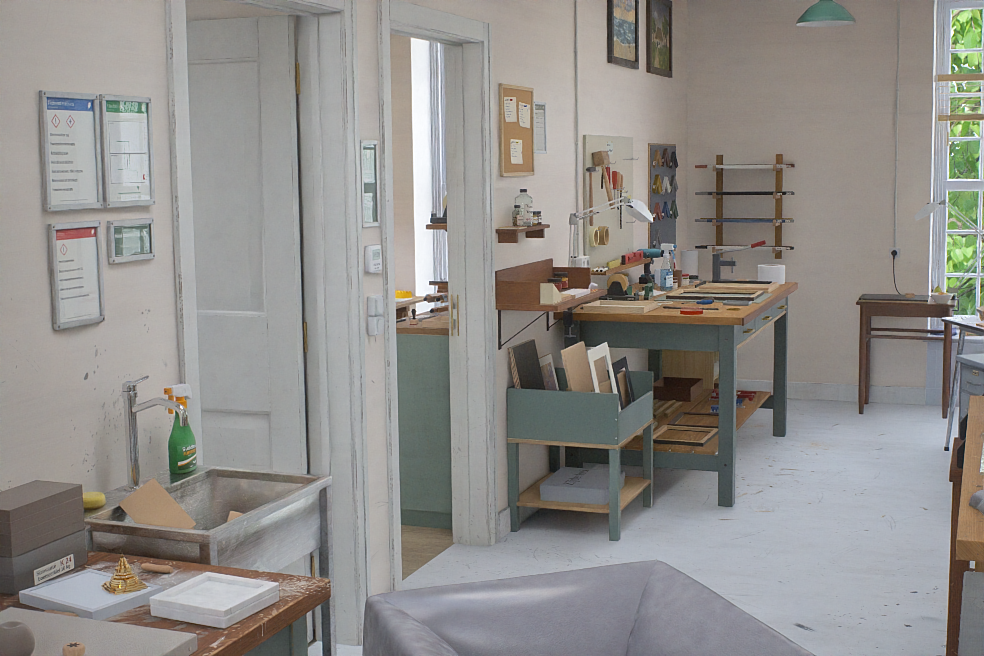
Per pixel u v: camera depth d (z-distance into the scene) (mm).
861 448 7313
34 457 2879
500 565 5287
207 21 4270
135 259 3186
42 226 2882
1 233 2761
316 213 4261
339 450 4346
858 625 4531
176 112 3312
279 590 2523
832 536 5614
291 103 4214
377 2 4403
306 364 4364
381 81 4433
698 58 8839
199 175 4350
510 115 5628
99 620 2274
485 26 5313
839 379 8751
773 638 2443
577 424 5600
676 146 8630
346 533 4374
